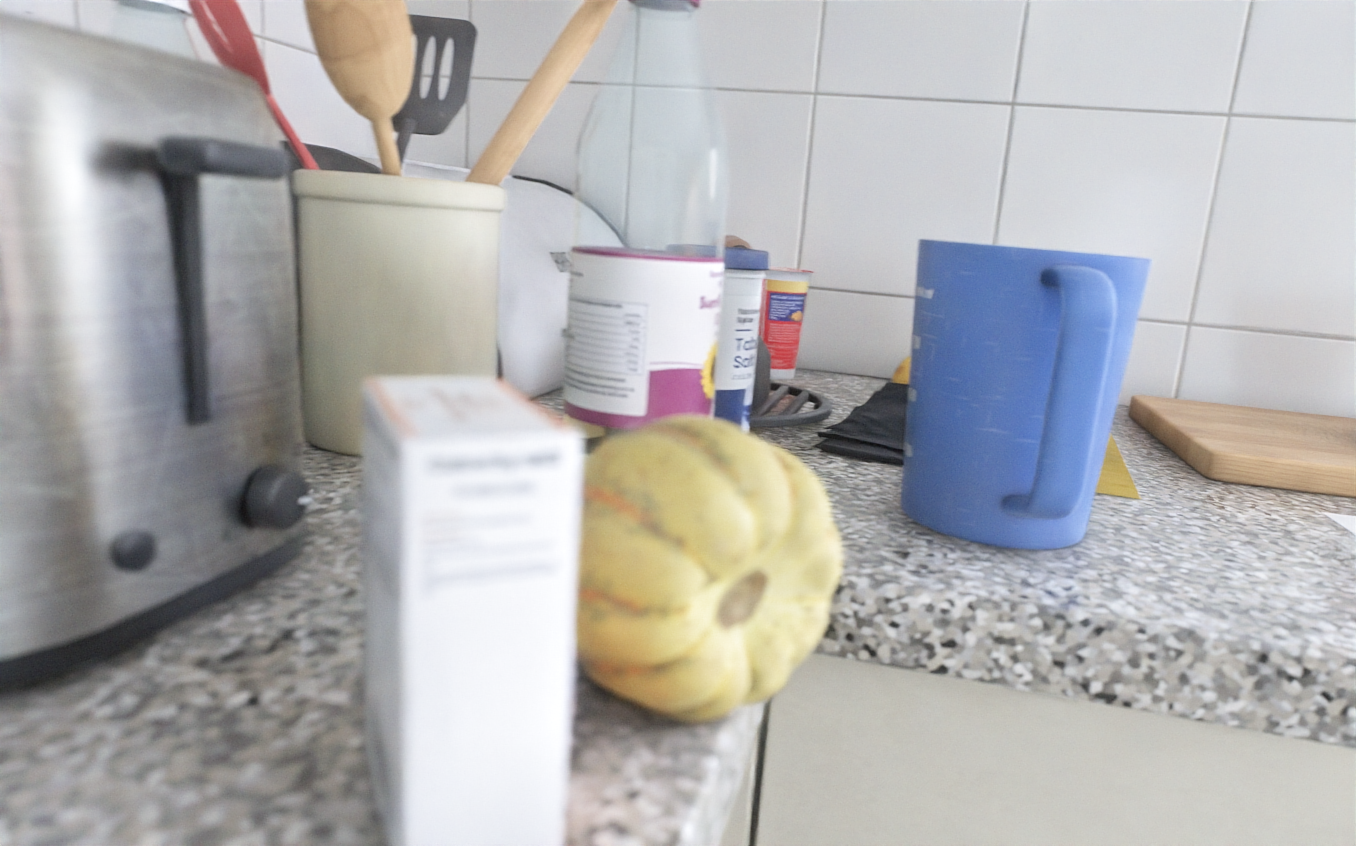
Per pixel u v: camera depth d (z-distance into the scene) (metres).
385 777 0.212
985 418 0.447
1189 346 0.902
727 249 0.508
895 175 0.936
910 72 0.914
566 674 0.200
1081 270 0.395
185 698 0.266
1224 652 0.371
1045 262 0.421
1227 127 0.857
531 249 0.762
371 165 0.640
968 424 0.453
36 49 0.239
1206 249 0.882
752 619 0.269
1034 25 0.879
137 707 0.260
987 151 0.911
